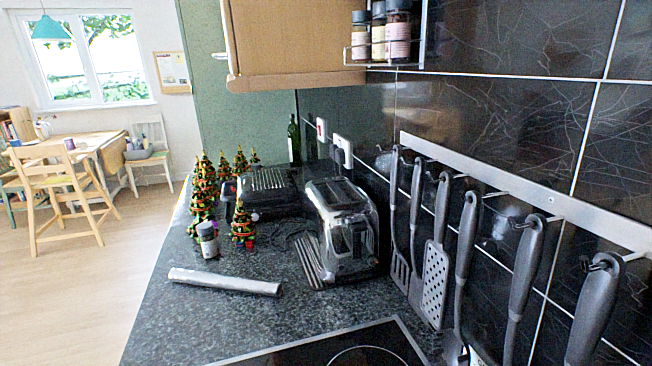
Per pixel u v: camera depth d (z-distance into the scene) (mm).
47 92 3765
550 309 381
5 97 3597
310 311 728
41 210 3651
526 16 357
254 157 1517
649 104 262
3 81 3545
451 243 555
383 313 713
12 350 1823
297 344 639
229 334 676
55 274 2489
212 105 1625
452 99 498
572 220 334
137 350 647
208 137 1672
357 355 610
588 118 310
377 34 598
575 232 338
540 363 407
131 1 3621
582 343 293
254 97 1668
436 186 574
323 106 1227
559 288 366
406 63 551
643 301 287
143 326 706
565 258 353
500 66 401
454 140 507
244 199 1090
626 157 283
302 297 772
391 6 534
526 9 356
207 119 1641
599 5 287
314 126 1418
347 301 753
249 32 701
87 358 1751
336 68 779
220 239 1044
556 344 380
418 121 600
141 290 2268
